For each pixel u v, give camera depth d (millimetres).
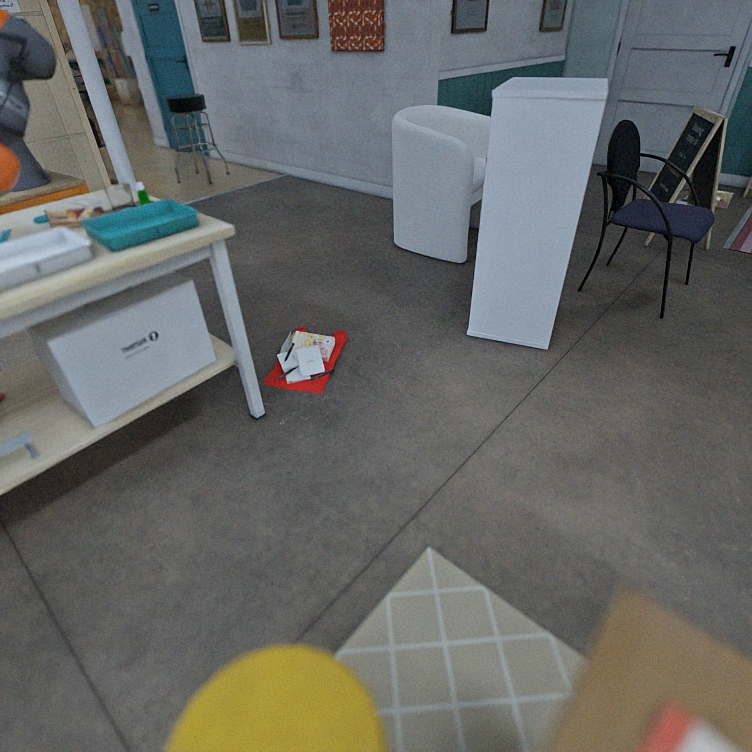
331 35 3720
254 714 677
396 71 3533
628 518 1475
